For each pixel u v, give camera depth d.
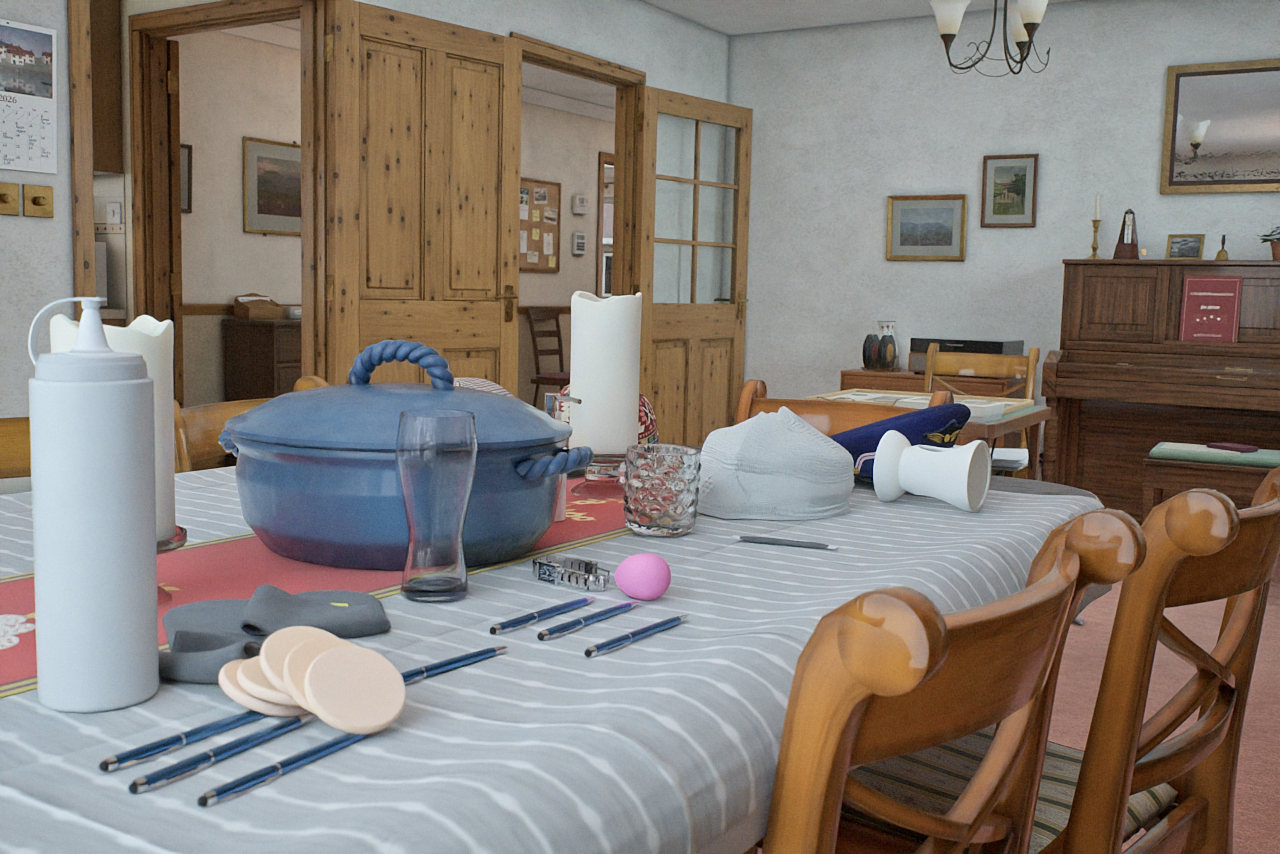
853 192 6.334
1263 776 2.741
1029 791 1.046
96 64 4.920
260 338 6.405
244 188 6.601
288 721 0.722
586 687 0.813
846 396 4.171
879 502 1.589
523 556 1.211
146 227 5.006
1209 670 1.269
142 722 0.733
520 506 1.150
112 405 0.732
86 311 0.748
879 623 0.702
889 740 0.768
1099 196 5.578
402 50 4.453
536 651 0.897
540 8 5.252
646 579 1.032
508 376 4.976
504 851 0.574
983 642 0.793
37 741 0.699
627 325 1.549
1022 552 1.305
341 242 4.311
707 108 6.245
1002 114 5.904
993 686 0.821
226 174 6.510
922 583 1.096
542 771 0.642
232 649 0.777
